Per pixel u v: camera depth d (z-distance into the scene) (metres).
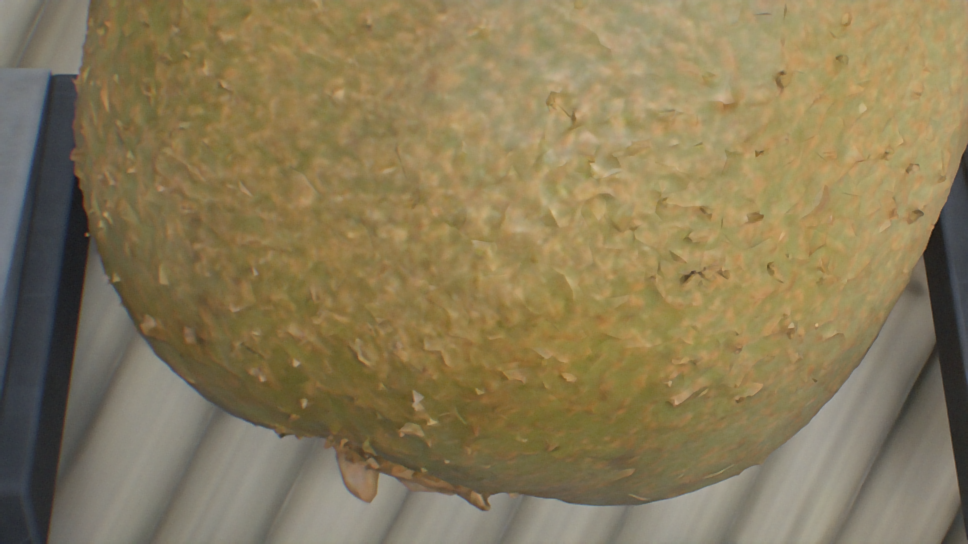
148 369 0.164
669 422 0.132
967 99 0.135
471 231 0.123
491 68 0.120
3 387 0.136
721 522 0.168
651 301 0.126
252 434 0.165
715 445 0.136
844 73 0.126
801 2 0.123
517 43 0.120
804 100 0.125
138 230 0.130
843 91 0.127
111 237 0.133
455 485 0.142
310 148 0.123
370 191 0.123
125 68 0.129
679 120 0.122
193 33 0.125
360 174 0.123
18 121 0.147
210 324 0.131
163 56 0.125
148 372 0.164
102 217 0.133
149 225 0.130
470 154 0.121
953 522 0.170
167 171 0.127
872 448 0.169
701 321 0.128
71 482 0.164
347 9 0.121
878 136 0.130
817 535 0.169
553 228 0.123
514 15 0.120
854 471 0.169
